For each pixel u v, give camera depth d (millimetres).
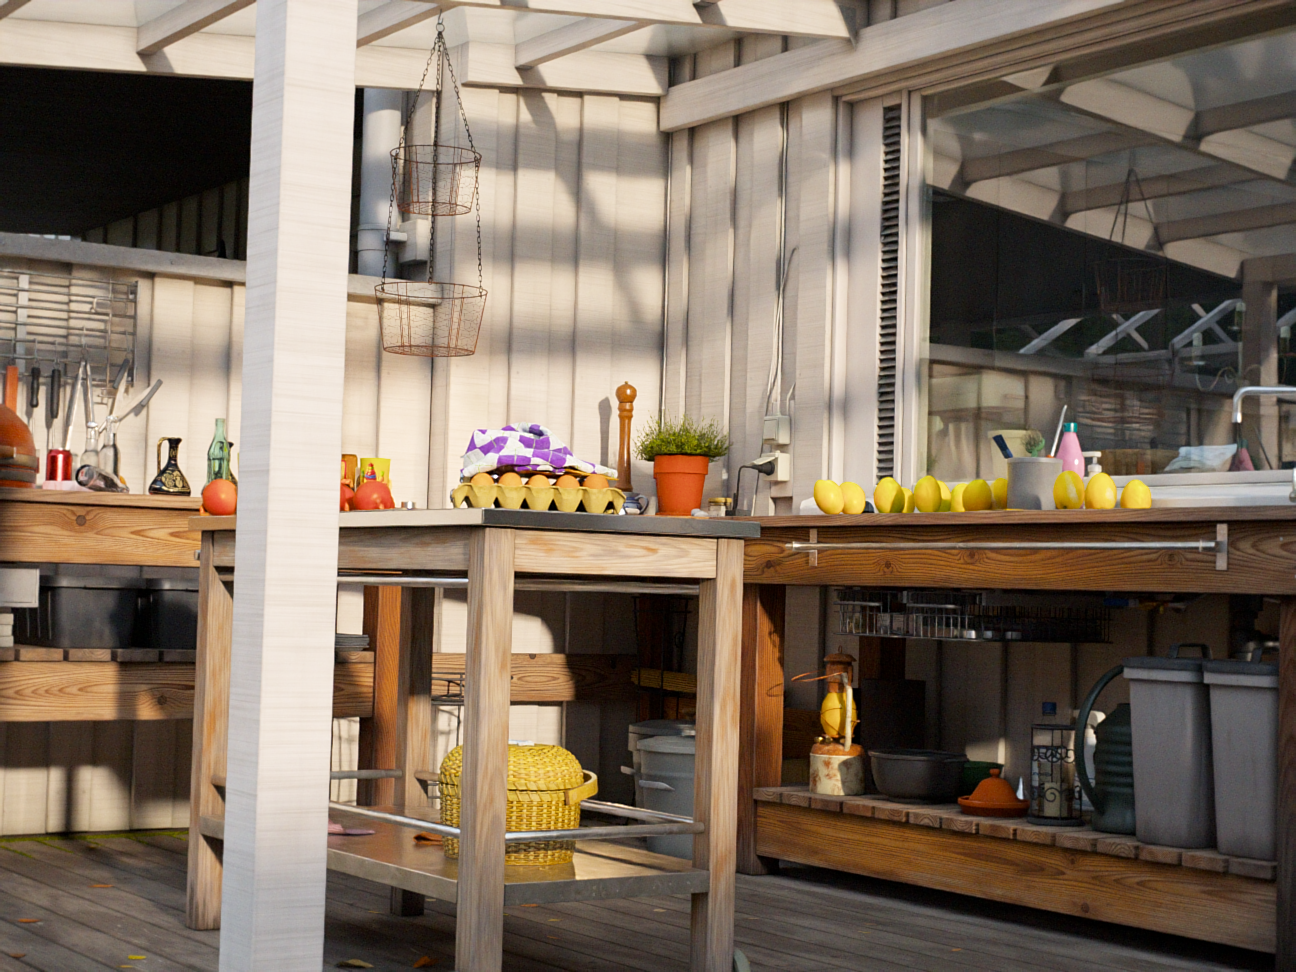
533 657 6386
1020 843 4637
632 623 6715
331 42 2634
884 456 6003
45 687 5019
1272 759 4128
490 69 6400
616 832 3588
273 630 2567
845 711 5294
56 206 10251
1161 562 4300
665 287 6825
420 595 4608
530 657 6380
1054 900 4546
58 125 8147
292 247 2596
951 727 5647
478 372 6400
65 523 5015
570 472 3762
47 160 8932
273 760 2562
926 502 5058
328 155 2627
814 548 5108
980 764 5418
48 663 5024
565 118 6628
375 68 6360
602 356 6654
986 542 4715
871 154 6105
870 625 5687
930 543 4776
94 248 5805
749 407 6409
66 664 5049
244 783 2582
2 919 4390
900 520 4909
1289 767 4052
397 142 6573
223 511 4360
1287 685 4066
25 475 5078
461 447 6359
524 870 3609
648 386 6776
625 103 6758
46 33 5795
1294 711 4049
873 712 5456
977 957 4249
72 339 5809
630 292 6748
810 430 6165
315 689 2596
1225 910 4172
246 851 2567
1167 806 4335
